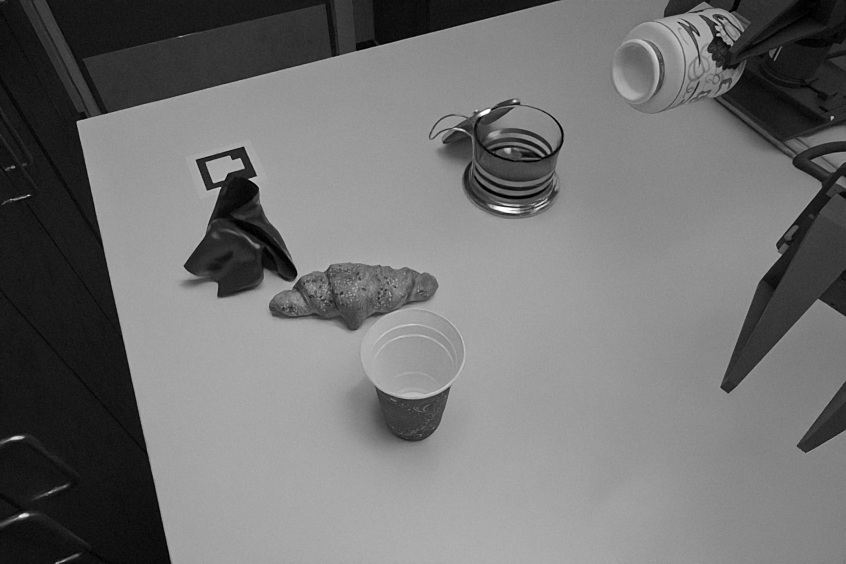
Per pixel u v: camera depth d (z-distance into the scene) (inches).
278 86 33.39
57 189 52.46
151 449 20.65
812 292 11.48
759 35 17.85
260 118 31.66
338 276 23.01
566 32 37.08
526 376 22.52
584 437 21.08
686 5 19.48
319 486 19.94
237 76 88.71
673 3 19.21
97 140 30.46
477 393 22.07
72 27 74.55
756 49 18.12
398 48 35.81
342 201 28.00
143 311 24.13
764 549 18.88
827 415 11.57
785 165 29.84
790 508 19.66
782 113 30.68
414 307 24.38
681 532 19.17
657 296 24.85
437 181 28.89
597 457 20.64
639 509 19.59
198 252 23.47
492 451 20.73
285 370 22.57
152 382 22.21
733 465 20.52
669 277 25.46
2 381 27.63
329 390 22.08
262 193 28.27
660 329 23.86
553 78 34.12
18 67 55.38
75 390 37.18
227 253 23.85
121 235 26.58
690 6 19.61
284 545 18.81
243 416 21.43
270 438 20.94
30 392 30.29
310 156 29.89
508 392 22.11
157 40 80.12
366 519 19.31
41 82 63.50
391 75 34.14
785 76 31.17
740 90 31.85
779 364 22.94
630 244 26.57
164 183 28.61
